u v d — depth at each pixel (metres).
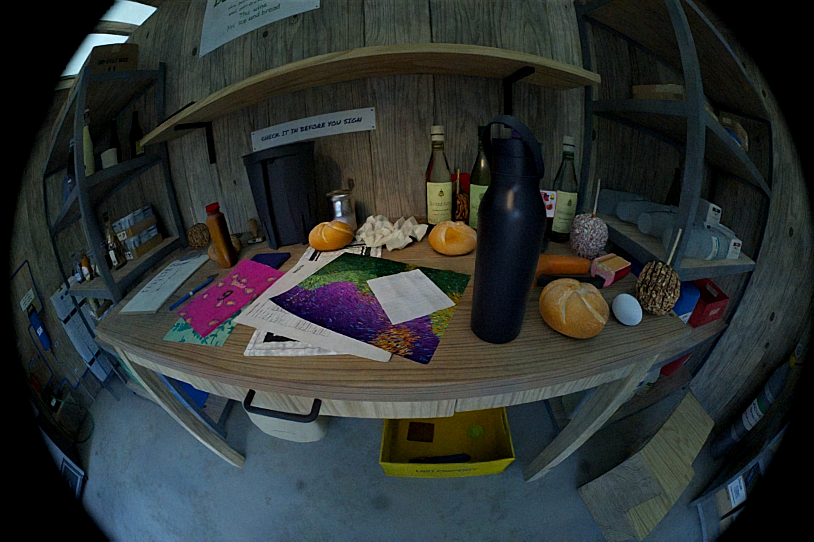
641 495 0.302
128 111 0.417
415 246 0.561
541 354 0.270
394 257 0.516
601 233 0.433
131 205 0.667
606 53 0.440
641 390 0.798
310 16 0.426
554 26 0.426
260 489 0.647
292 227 0.584
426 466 0.675
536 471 0.630
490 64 0.440
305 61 0.380
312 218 0.602
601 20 0.344
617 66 0.458
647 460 0.331
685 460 0.253
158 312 0.352
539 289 0.391
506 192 0.210
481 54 0.383
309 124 0.621
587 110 0.551
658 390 0.789
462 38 0.491
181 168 0.635
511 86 0.556
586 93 0.524
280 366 0.268
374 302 0.373
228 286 0.436
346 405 0.321
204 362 0.259
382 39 0.495
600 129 0.601
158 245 0.676
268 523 0.516
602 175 0.686
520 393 0.323
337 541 0.511
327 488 0.714
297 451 0.849
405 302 0.374
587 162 0.629
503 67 0.449
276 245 0.581
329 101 0.590
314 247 0.534
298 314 0.349
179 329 0.312
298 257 0.543
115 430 0.520
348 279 0.434
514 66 0.428
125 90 0.281
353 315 0.347
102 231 0.700
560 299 0.286
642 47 0.361
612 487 0.431
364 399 0.263
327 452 0.864
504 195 0.211
